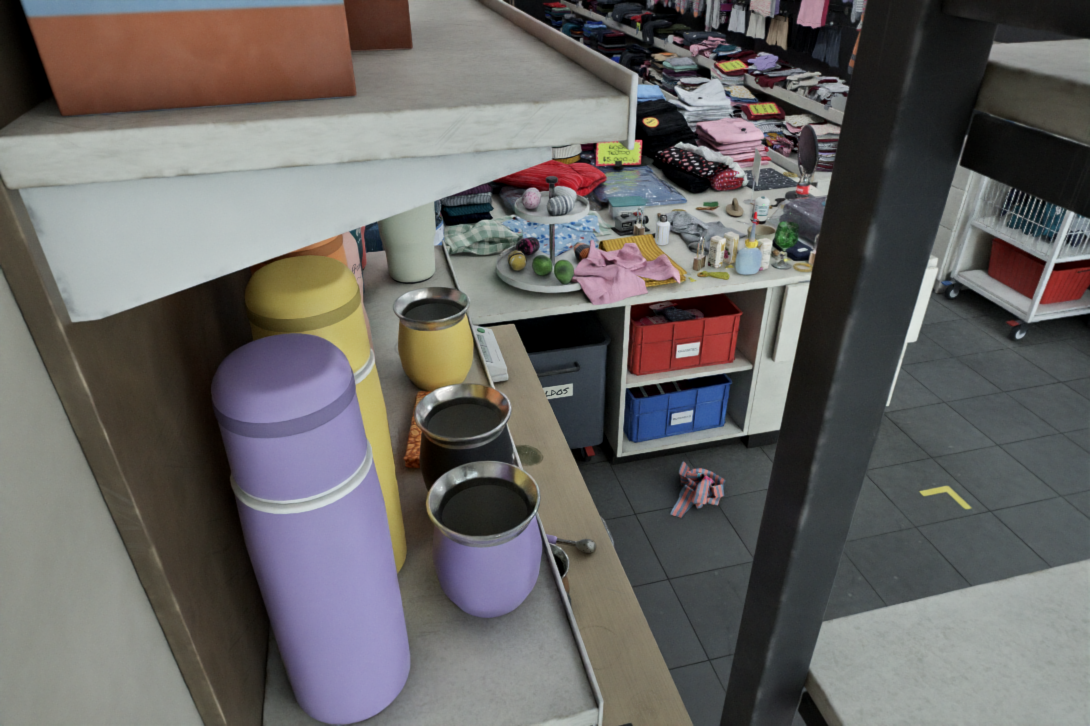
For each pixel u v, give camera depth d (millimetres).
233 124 260
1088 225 3308
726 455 2814
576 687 523
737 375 2776
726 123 3549
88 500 311
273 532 401
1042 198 224
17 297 272
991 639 425
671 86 6462
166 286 293
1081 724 381
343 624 444
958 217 3723
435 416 667
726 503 2590
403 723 501
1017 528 2475
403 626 505
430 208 1036
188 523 404
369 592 447
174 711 376
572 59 359
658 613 2192
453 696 518
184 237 285
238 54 271
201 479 442
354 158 276
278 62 276
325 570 417
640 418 2684
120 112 270
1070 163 214
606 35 7903
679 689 1980
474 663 540
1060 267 3657
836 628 433
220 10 263
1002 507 2561
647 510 2563
